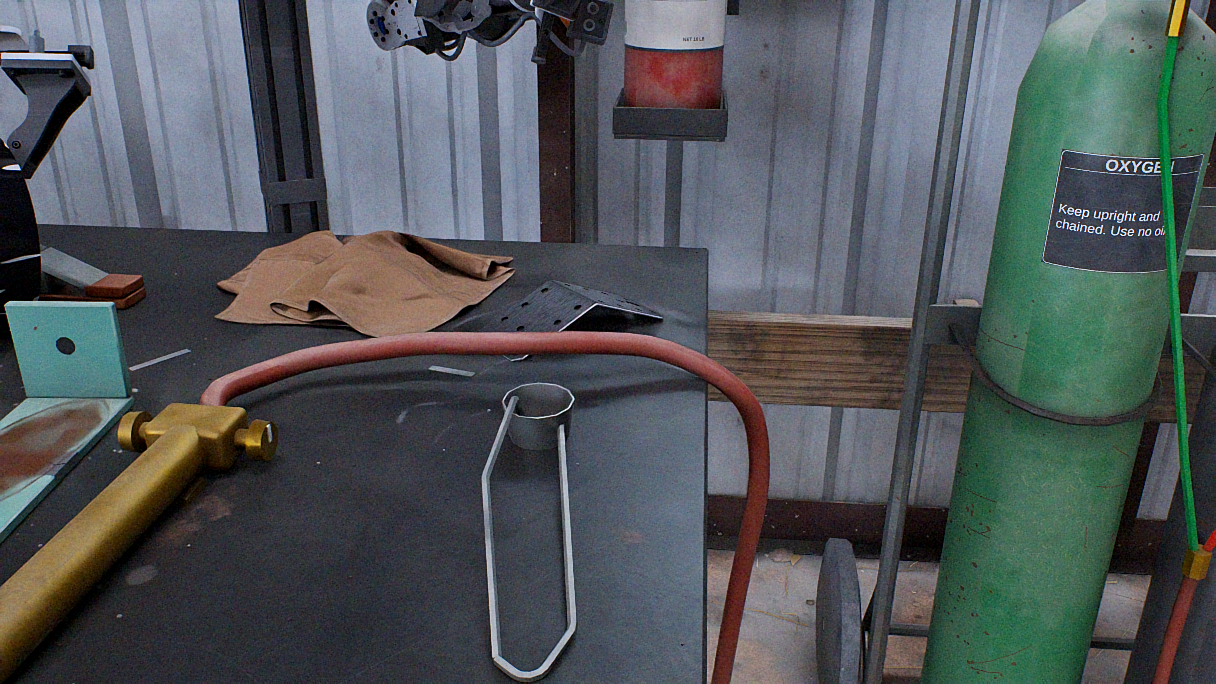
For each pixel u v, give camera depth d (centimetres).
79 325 57.3
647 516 49.5
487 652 40.4
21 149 66.4
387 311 72.2
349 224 175.1
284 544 47.1
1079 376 99.8
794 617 169.4
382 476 52.7
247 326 71.0
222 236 89.9
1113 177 92.0
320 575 44.9
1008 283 102.1
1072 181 93.9
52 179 175.2
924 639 164.6
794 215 166.1
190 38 163.5
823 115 159.4
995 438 107.2
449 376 63.9
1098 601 113.7
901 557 184.9
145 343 68.1
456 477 52.7
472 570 45.4
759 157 162.9
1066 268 96.6
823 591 150.3
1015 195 99.7
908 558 184.7
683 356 63.2
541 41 94.9
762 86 158.5
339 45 161.8
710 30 125.2
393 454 54.8
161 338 68.9
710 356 155.5
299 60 108.9
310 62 108.6
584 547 47.1
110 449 55.0
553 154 157.6
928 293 117.1
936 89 156.4
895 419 178.9
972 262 166.6
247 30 106.4
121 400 59.0
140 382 62.6
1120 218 93.2
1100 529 107.3
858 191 164.7
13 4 163.9
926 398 155.1
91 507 44.7
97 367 58.3
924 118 158.2
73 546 42.2
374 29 120.5
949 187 112.3
